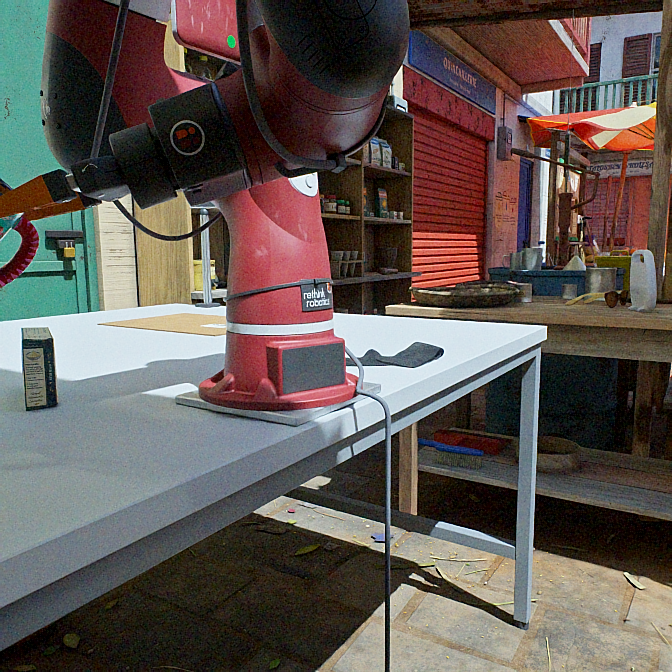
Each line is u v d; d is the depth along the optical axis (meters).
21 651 1.475
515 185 7.534
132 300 2.620
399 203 4.253
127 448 0.592
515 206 7.590
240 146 0.426
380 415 0.789
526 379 1.468
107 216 2.484
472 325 1.493
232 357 0.733
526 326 1.465
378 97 0.395
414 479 2.088
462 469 2.062
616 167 11.367
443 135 5.713
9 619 0.400
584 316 1.685
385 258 4.048
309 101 0.386
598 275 2.131
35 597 0.414
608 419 2.575
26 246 0.490
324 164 0.457
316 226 0.726
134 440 0.616
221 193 0.472
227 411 0.710
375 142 3.807
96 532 0.439
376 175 4.116
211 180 0.436
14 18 2.171
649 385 2.256
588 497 1.828
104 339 1.315
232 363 0.733
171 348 1.187
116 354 1.125
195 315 1.743
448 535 1.640
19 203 0.413
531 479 1.493
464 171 6.223
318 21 0.333
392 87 4.471
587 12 3.387
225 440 0.613
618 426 2.975
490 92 6.390
